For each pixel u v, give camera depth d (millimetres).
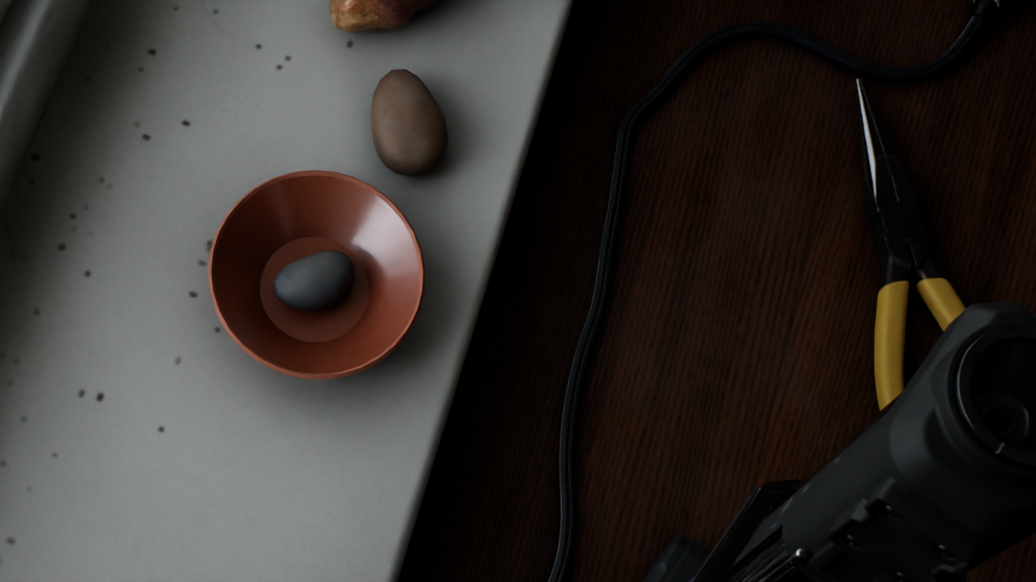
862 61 791
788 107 790
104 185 715
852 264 760
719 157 781
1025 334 373
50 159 720
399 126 699
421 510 721
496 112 724
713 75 798
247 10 746
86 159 720
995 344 373
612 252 758
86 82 734
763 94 793
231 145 721
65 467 669
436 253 700
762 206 771
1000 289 754
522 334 750
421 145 697
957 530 374
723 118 789
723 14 810
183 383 681
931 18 807
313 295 673
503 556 713
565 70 800
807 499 432
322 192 692
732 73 798
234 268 683
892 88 793
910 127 785
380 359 659
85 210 711
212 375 682
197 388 680
